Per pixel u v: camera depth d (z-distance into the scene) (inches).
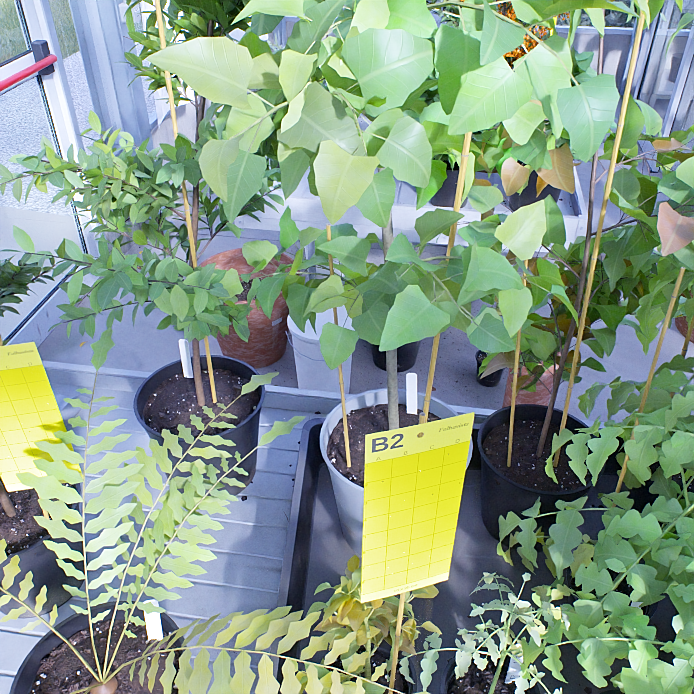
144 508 50.32
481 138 35.67
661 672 24.96
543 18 22.53
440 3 23.63
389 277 28.32
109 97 131.15
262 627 28.20
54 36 109.73
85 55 126.31
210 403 49.19
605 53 220.68
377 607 31.18
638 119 35.44
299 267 35.06
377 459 23.26
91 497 51.14
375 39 21.68
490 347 25.62
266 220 91.29
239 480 50.36
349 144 21.13
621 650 31.52
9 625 42.99
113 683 33.05
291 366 110.91
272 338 106.89
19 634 42.67
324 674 32.50
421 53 22.16
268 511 50.13
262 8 21.61
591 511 50.10
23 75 98.40
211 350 114.23
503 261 27.36
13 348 31.55
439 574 28.86
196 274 32.63
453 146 32.59
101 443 32.09
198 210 40.65
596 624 29.86
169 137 155.58
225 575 45.84
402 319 26.30
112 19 122.79
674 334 118.45
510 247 29.02
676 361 41.35
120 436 32.36
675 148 37.44
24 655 41.45
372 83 22.26
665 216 30.59
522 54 85.83
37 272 36.90
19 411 33.88
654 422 31.59
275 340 107.76
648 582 29.87
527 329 44.67
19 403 33.58
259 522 49.33
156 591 31.37
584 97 19.82
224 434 45.43
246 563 46.59
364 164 20.60
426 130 32.30
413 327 26.27
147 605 31.47
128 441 55.80
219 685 26.26
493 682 34.59
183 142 33.95
